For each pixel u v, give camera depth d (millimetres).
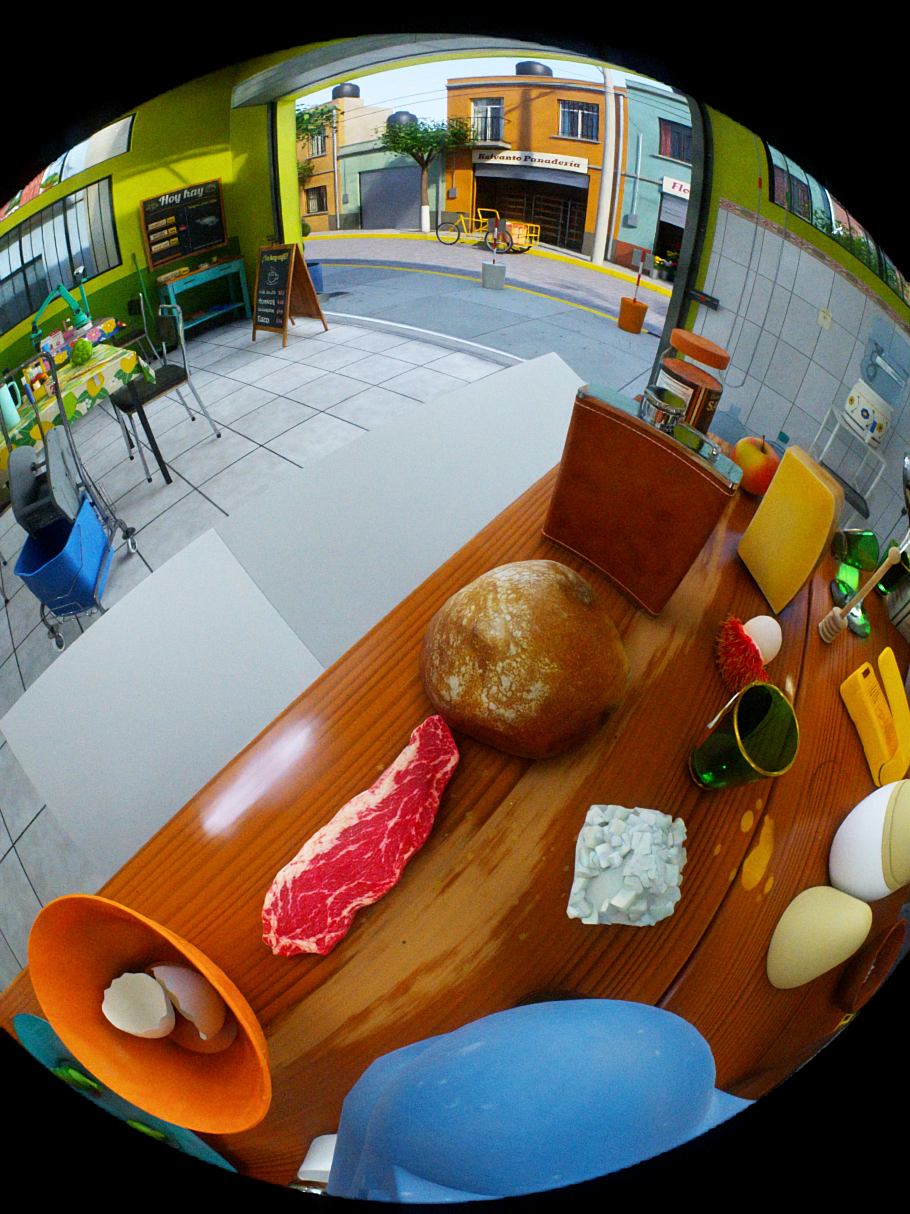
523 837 185
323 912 155
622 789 196
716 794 188
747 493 342
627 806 190
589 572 274
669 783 195
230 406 2254
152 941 128
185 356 1570
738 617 255
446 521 570
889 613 258
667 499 197
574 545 271
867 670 194
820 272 709
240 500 1730
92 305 2229
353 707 223
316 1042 120
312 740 212
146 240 2124
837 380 1064
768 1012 95
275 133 1556
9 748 1038
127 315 2626
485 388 664
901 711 155
